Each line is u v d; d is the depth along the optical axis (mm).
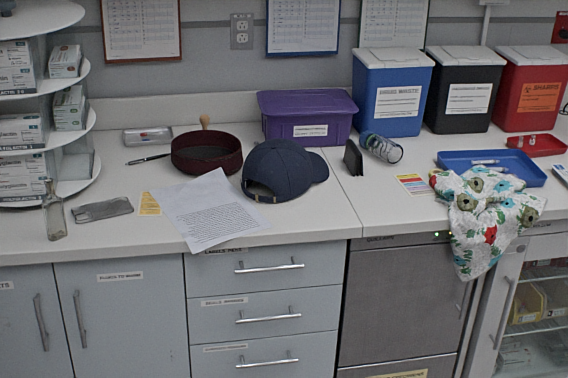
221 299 1674
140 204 1662
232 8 1962
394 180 1808
